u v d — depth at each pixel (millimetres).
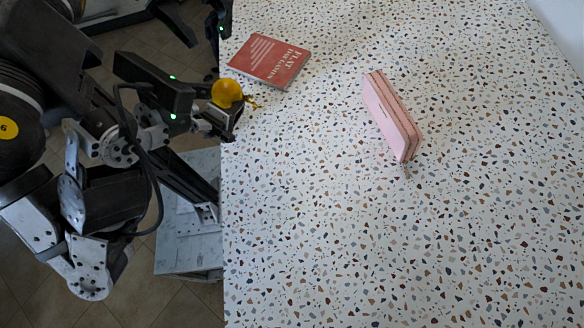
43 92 398
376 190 644
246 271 622
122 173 369
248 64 839
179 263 972
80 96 445
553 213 562
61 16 432
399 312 542
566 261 526
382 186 645
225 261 639
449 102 699
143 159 327
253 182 704
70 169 329
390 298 554
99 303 1451
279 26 906
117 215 381
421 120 693
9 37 347
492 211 584
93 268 389
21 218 363
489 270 543
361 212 630
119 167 344
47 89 402
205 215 1007
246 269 624
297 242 628
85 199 331
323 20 884
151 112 364
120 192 367
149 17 2301
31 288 1550
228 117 403
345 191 655
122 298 1442
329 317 559
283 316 574
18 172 348
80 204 334
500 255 550
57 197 380
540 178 593
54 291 1520
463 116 678
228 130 418
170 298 1401
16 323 1484
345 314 557
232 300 603
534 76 687
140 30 2289
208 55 2033
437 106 700
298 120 753
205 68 1986
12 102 349
